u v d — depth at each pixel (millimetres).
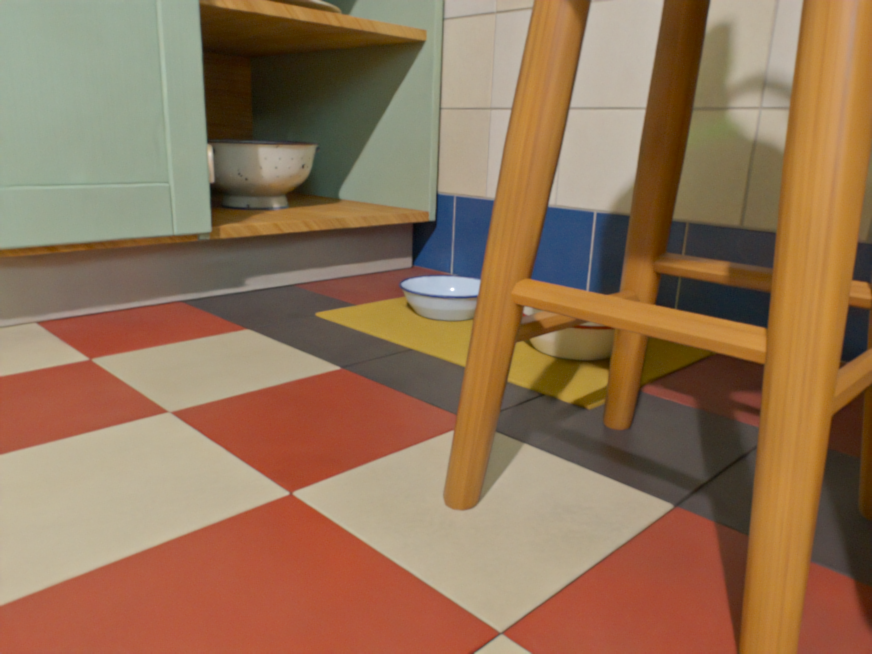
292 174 1185
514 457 574
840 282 310
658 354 852
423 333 907
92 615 372
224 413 642
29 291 891
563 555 441
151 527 456
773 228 888
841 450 609
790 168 314
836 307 311
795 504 327
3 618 368
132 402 659
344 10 1348
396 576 414
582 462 569
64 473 522
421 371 774
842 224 304
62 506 477
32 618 368
